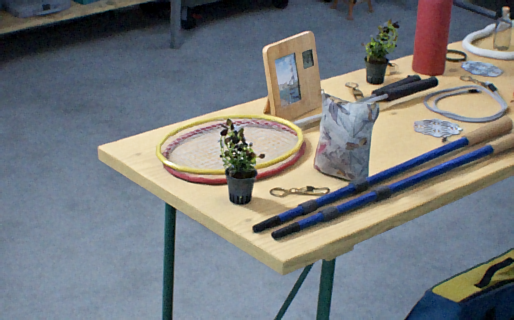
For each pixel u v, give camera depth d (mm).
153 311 2867
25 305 2860
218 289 2979
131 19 5030
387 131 2081
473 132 2031
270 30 4962
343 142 1847
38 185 3488
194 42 4774
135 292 2946
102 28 4901
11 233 3201
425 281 3058
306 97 2136
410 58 2453
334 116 1842
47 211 3334
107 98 4163
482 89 2271
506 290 2693
